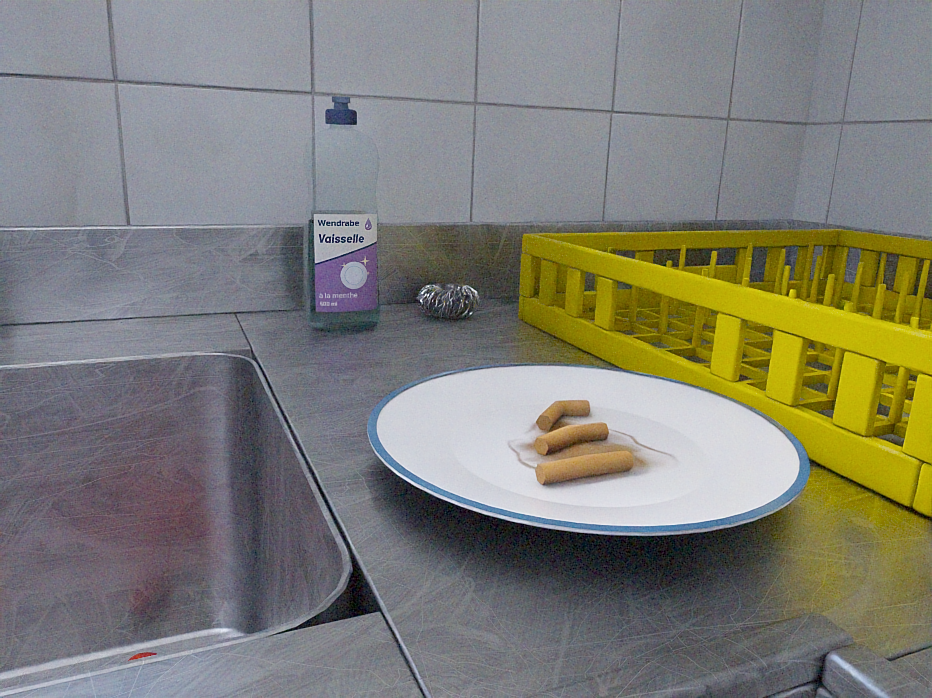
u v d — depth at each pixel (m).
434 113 0.874
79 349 0.659
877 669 0.253
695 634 0.293
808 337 0.460
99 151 0.746
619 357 0.652
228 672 0.263
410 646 0.280
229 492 0.693
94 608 0.675
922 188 0.947
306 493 0.426
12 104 0.707
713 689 0.245
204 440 0.680
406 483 0.417
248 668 0.266
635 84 0.972
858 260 1.015
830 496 0.418
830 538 0.372
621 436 0.480
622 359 0.648
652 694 0.238
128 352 0.655
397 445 0.425
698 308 0.681
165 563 0.692
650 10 0.953
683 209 1.056
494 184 0.929
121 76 0.736
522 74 0.905
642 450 0.458
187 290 0.792
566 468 0.406
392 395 0.498
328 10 0.798
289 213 0.837
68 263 0.740
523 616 0.301
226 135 0.789
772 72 1.056
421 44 0.847
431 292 0.822
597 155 0.977
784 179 1.117
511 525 0.374
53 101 0.719
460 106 0.885
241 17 0.766
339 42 0.811
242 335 0.726
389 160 0.867
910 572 0.343
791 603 0.316
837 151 1.062
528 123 0.926
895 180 0.981
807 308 0.459
